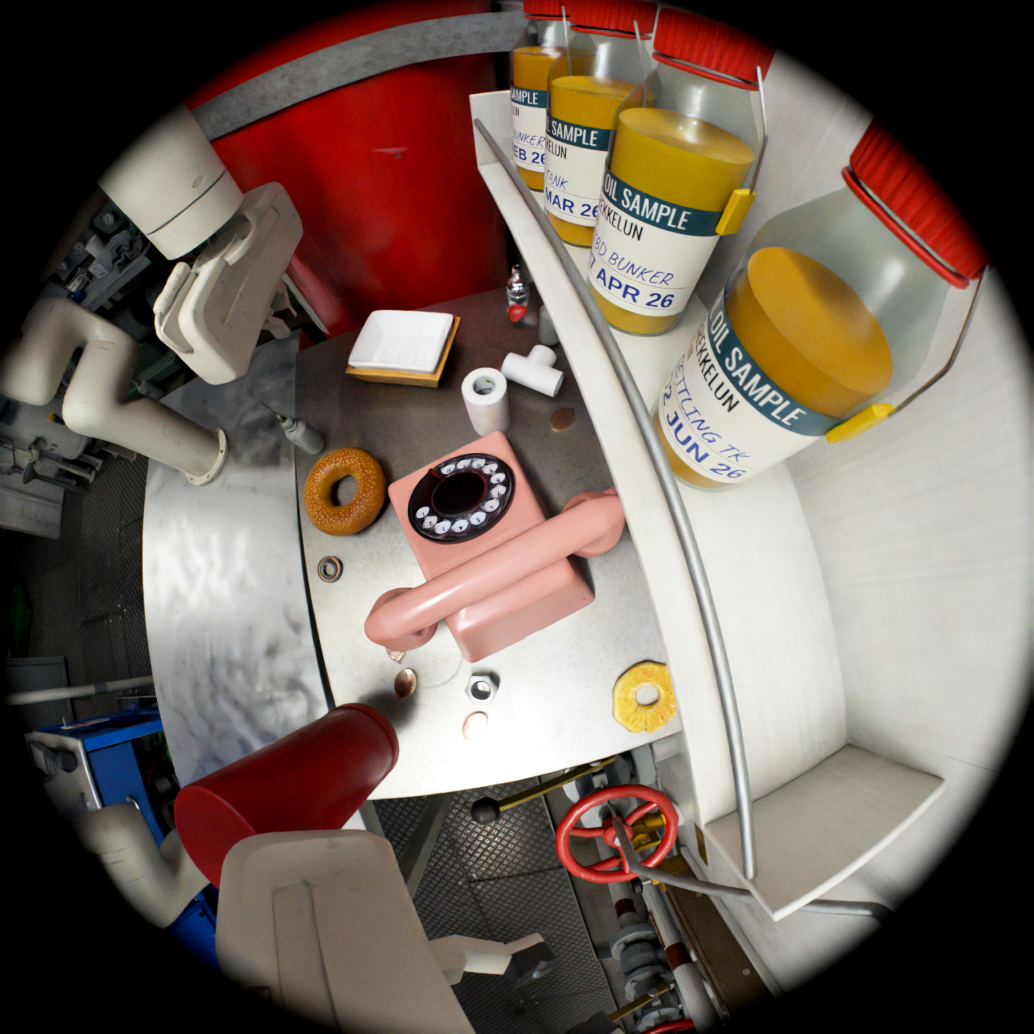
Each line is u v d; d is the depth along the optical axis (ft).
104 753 1.254
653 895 1.486
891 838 0.207
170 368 3.647
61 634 3.961
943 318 0.187
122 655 3.897
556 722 1.089
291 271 1.214
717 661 0.345
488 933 3.042
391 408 1.329
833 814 0.307
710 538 0.526
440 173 0.948
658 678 1.079
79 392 0.812
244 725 1.478
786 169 0.280
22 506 3.389
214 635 1.581
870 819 0.255
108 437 1.041
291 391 1.859
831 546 0.474
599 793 0.990
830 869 0.222
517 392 1.324
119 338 0.943
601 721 1.084
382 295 1.397
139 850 0.564
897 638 0.344
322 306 1.447
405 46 0.440
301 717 1.493
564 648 1.138
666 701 1.062
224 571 1.653
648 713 1.053
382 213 0.995
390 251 1.178
